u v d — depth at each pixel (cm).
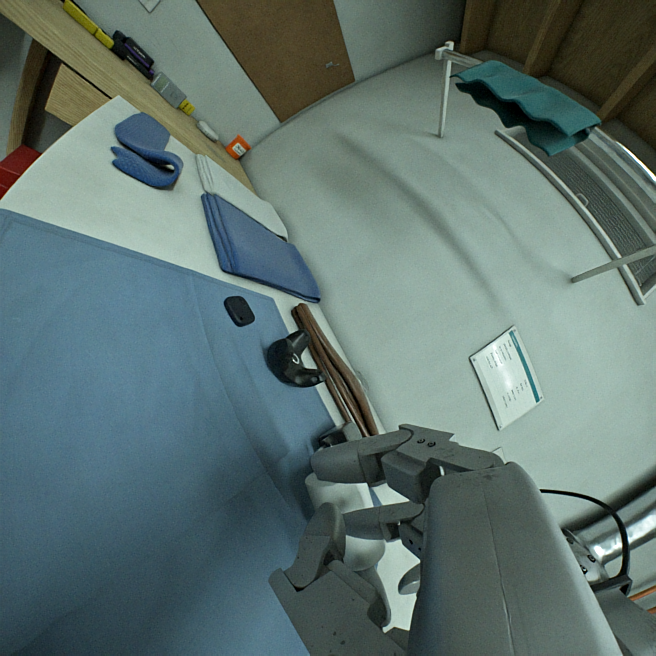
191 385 13.1
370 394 52.7
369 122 56.9
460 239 45.8
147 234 14.4
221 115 55.2
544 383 34.6
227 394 15.9
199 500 8.2
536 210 35.7
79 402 5.3
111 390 7.3
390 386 51.0
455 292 46.3
